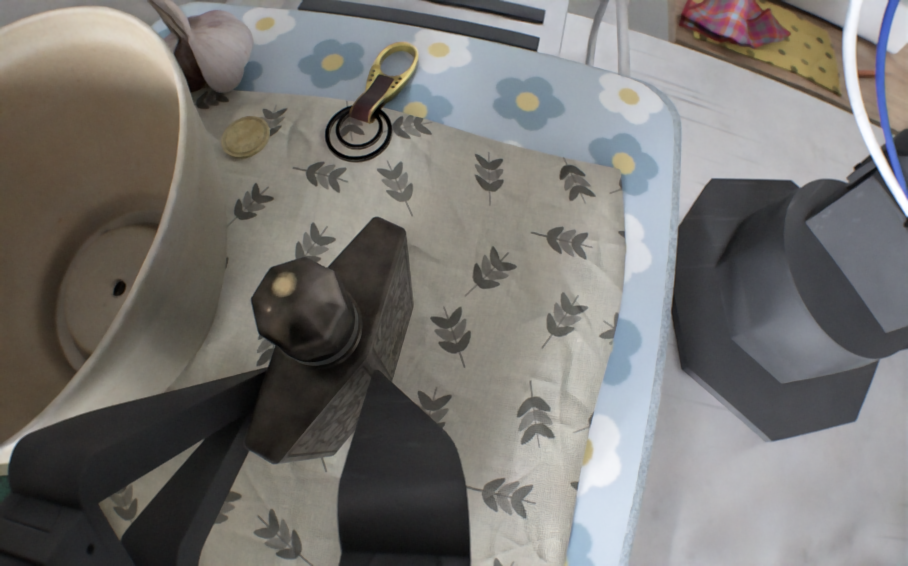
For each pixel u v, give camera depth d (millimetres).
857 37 475
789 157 365
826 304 234
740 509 272
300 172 232
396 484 68
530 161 236
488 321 209
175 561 91
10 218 179
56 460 68
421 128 241
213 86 227
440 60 259
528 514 183
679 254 321
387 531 64
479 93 252
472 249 220
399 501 65
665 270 220
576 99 252
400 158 235
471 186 230
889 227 199
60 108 170
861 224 215
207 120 242
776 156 364
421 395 199
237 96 248
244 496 183
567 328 208
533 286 215
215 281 149
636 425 196
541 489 186
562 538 179
